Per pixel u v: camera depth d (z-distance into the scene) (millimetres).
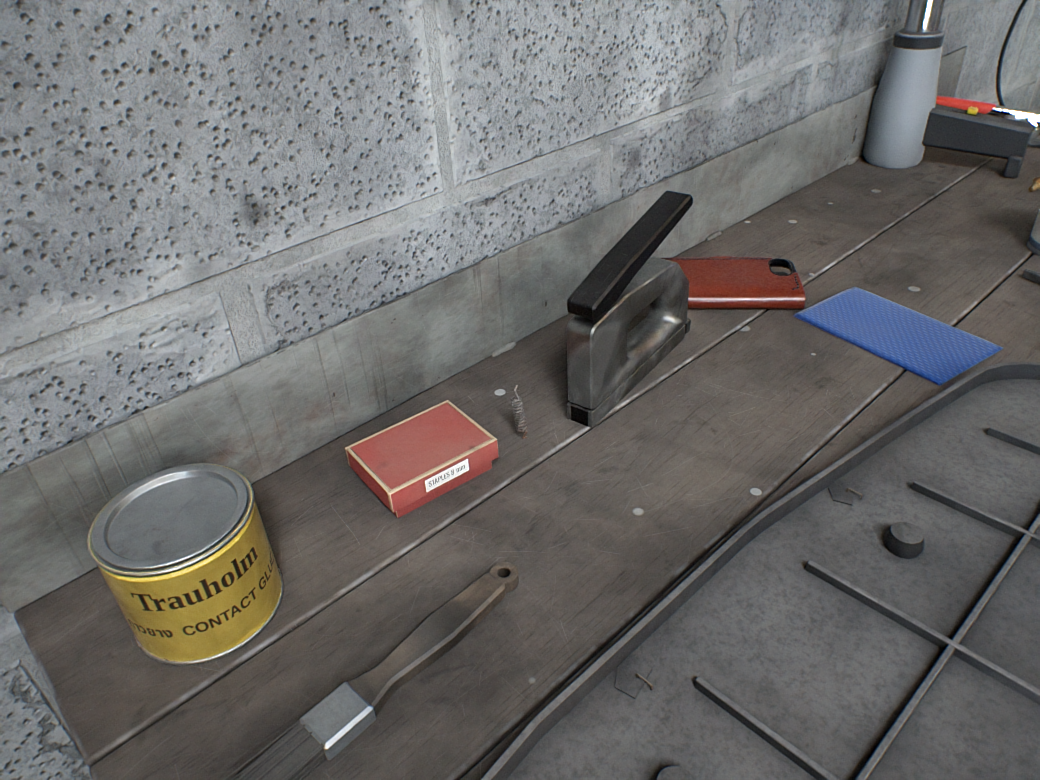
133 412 524
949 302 780
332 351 609
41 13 404
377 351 642
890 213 971
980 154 1053
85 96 433
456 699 441
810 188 1055
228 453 579
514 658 461
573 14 662
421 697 443
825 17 945
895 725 401
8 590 502
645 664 446
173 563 427
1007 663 434
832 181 1072
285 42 499
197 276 519
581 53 687
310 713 422
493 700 439
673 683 435
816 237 925
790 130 974
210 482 489
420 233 637
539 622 482
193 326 530
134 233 480
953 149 1066
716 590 488
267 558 487
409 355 668
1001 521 514
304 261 574
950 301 782
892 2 1050
